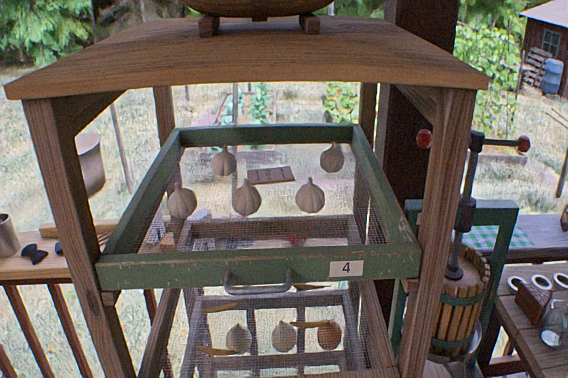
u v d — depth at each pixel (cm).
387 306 143.3
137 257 52.0
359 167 91.1
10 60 1408.7
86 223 48.8
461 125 47.3
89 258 49.6
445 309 98.5
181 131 91.4
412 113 110.6
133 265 51.2
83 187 47.9
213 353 73.3
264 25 69.6
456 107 46.2
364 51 49.7
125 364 60.7
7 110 856.9
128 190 524.3
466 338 103.5
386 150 115.6
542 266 131.7
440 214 53.0
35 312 342.2
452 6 97.4
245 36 57.9
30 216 478.3
